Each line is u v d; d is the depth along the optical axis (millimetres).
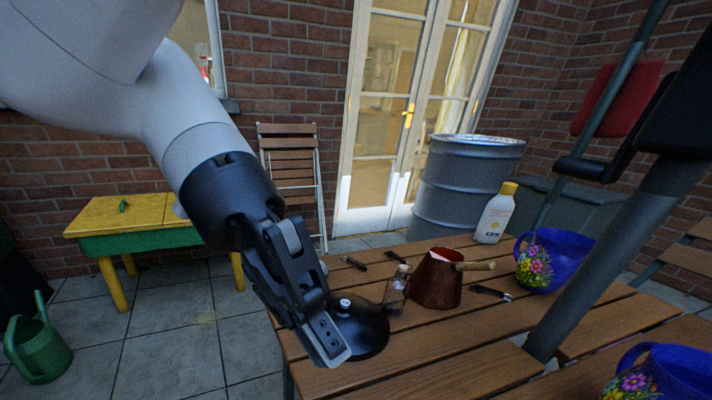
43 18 137
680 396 247
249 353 1332
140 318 1515
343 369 391
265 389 1169
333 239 2513
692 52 246
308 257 167
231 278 1878
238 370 1247
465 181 1894
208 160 189
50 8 135
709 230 758
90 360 1266
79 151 1496
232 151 196
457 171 1891
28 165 1451
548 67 2265
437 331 463
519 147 1793
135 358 1284
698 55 242
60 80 156
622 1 1951
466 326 476
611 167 319
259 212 186
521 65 2166
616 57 2022
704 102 244
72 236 1206
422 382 377
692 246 1855
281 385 1188
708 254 750
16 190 1491
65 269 1793
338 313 441
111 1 139
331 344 193
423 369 396
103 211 1408
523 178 2416
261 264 193
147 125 203
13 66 147
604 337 465
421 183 2200
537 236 531
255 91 1631
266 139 1731
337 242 2413
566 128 2363
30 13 135
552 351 419
